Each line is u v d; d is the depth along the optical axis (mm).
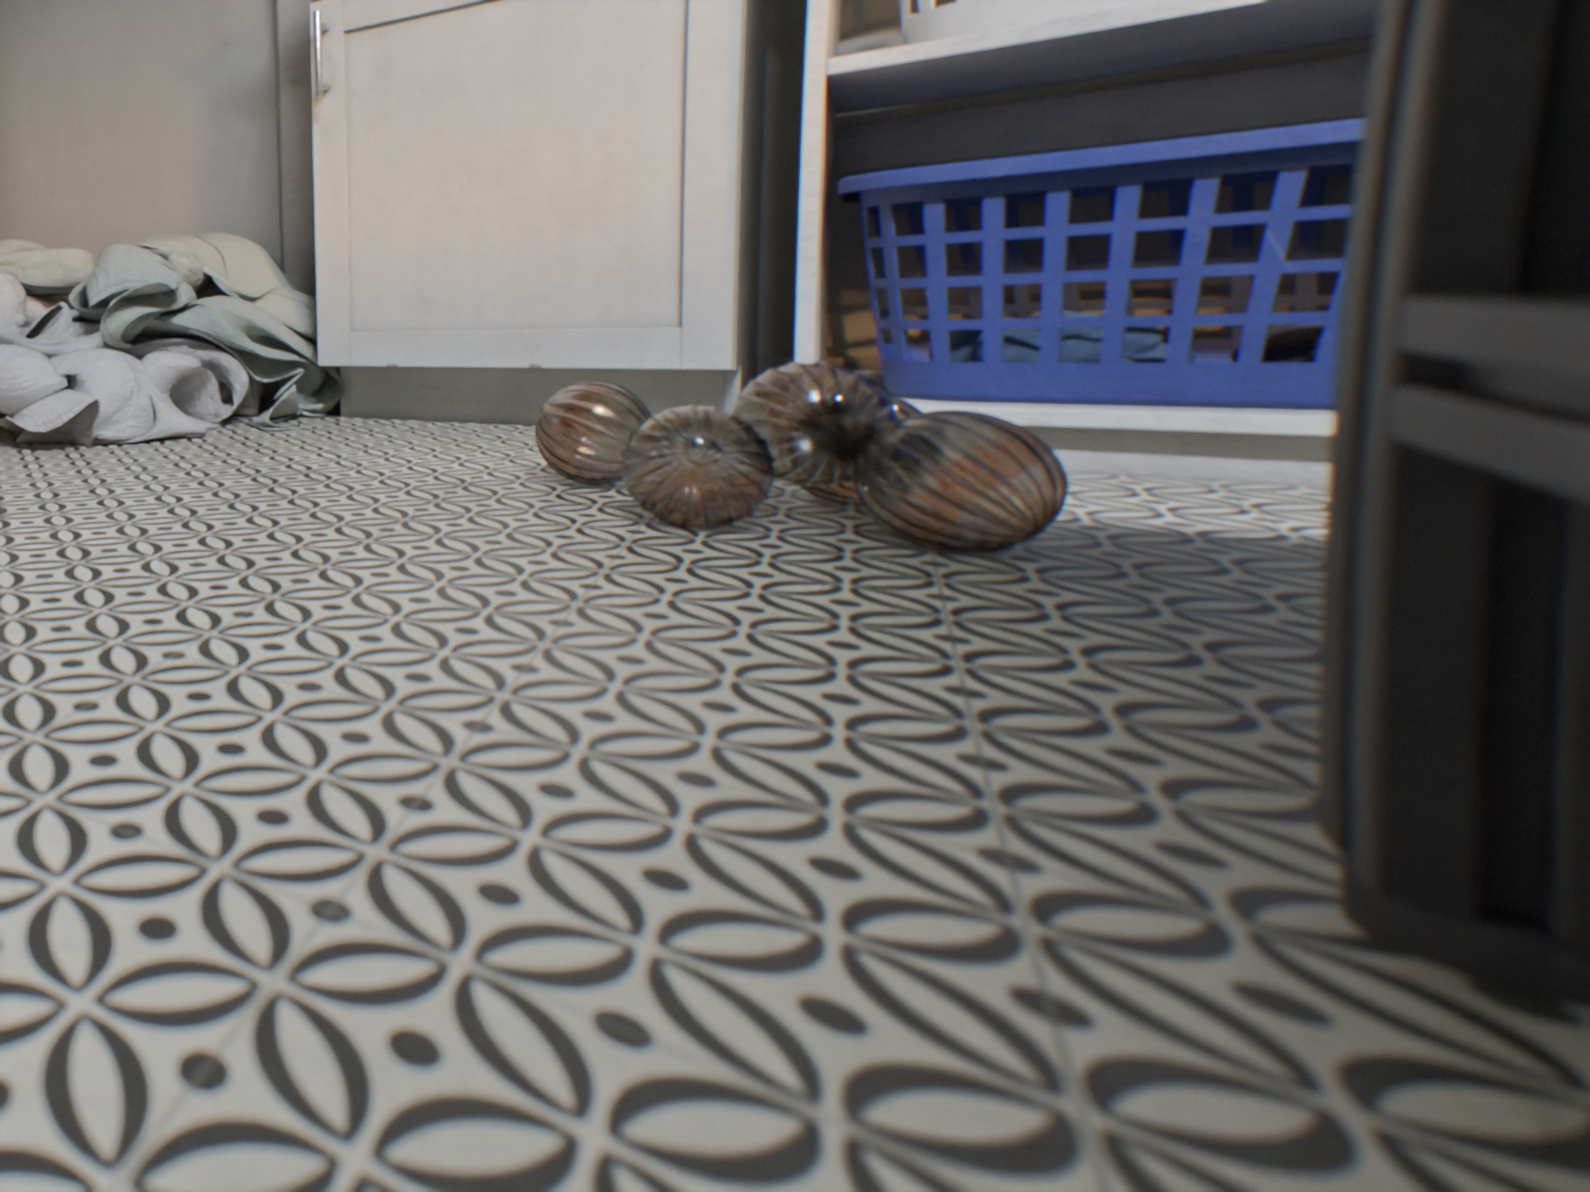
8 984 353
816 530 891
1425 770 353
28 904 398
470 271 1515
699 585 753
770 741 508
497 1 1452
